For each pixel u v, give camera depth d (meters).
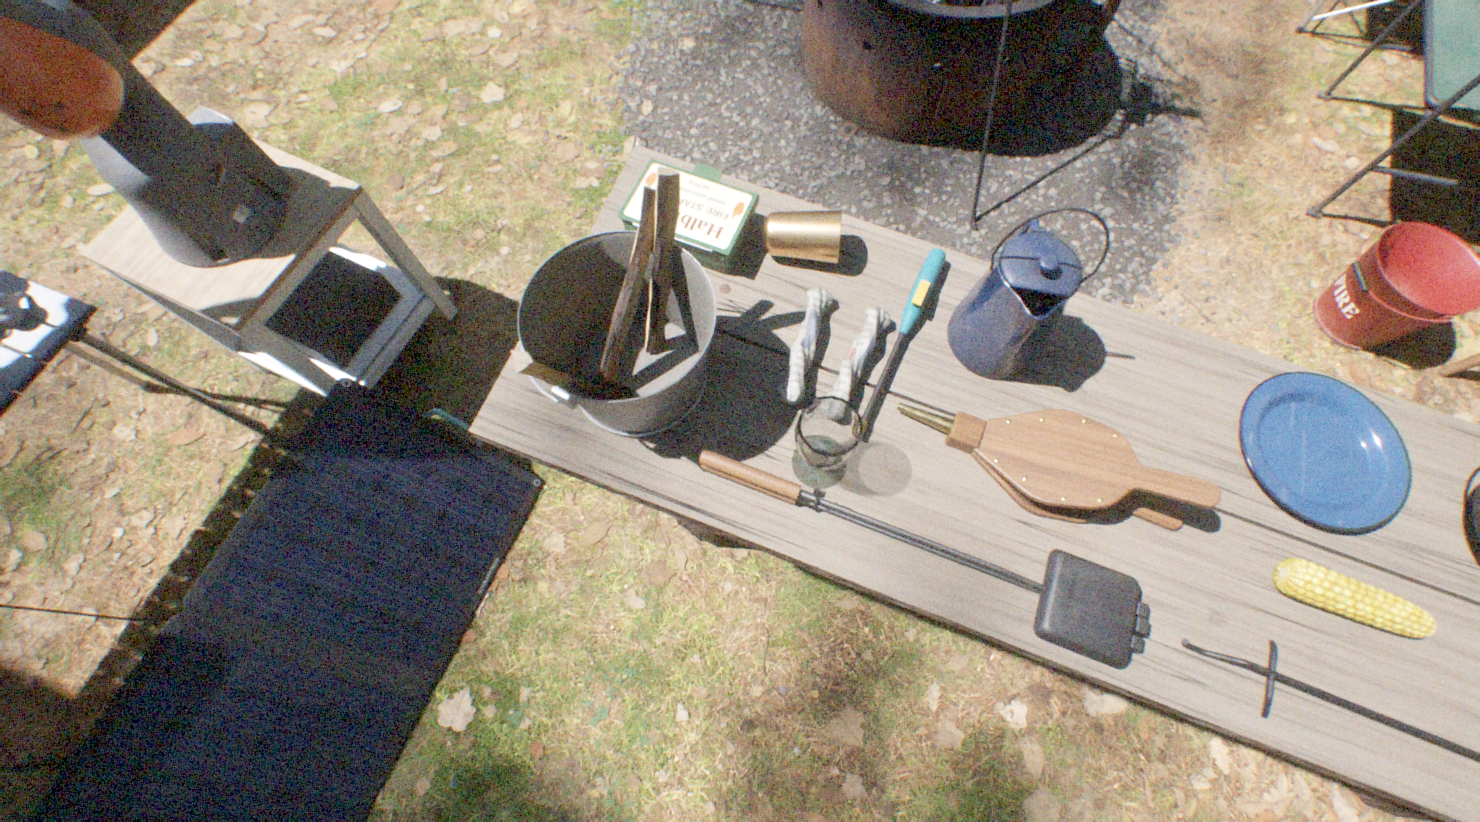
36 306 1.111
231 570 1.263
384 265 1.721
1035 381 0.941
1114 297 1.927
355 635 1.384
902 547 0.846
